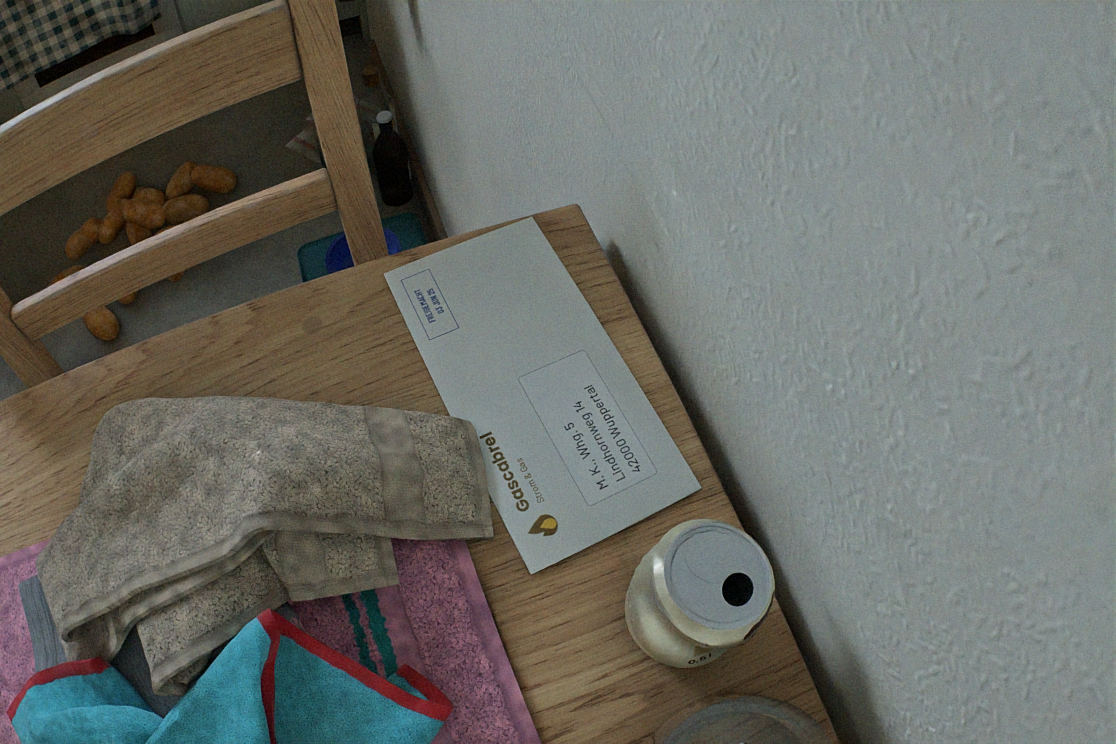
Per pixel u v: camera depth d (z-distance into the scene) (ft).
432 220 4.523
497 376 1.443
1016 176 0.554
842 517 1.068
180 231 1.766
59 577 1.057
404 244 4.622
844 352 0.943
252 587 1.111
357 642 1.179
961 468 0.762
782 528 1.288
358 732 1.032
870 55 0.683
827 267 0.919
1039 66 0.472
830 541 1.125
